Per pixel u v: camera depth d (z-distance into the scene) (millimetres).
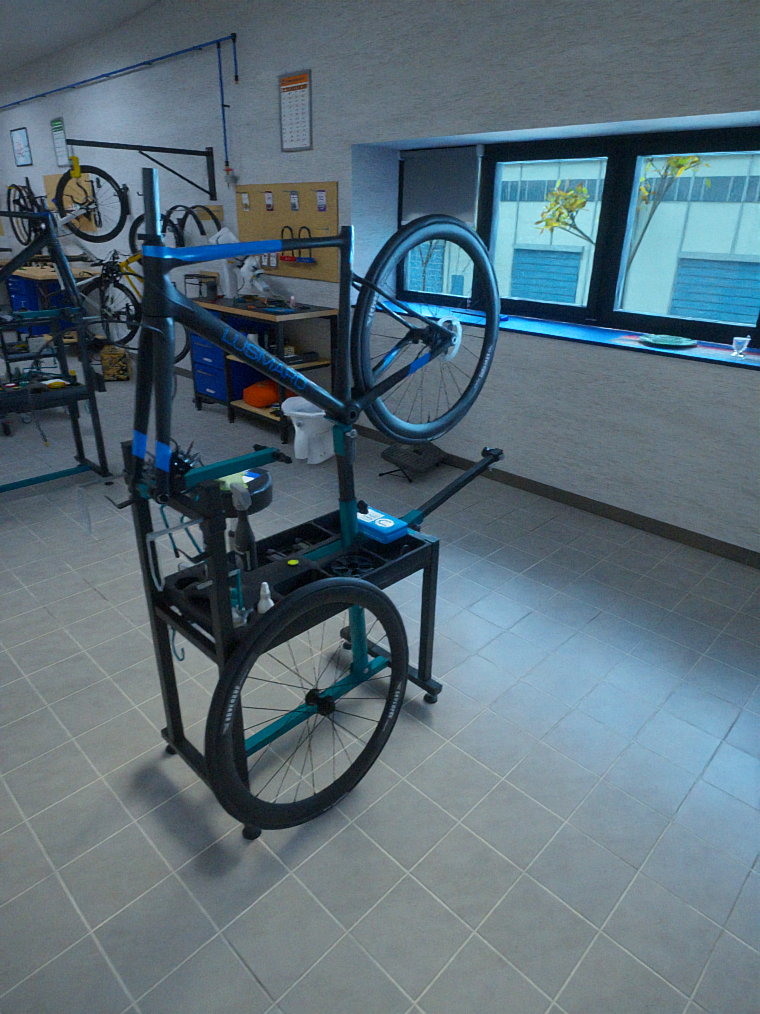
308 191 4395
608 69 2854
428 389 4163
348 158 4073
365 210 4270
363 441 4631
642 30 2715
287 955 1397
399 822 1715
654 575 2947
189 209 4997
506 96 3224
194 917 1469
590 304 3671
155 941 1418
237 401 4912
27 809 1726
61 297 7360
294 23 4063
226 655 1441
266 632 1472
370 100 3822
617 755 1945
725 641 2488
